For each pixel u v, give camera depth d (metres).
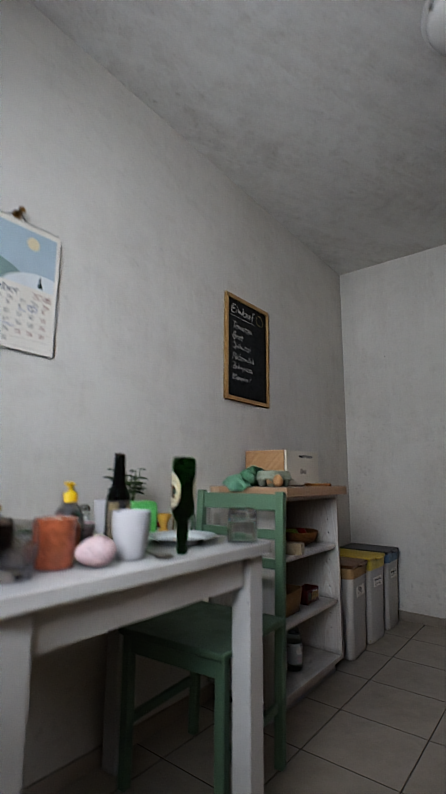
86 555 0.834
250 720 1.090
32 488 1.331
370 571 2.491
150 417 1.743
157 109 1.935
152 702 1.420
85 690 1.400
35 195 1.442
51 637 0.730
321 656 2.054
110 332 1.629
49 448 1.389
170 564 0.904
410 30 1.586
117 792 1.286
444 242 3.013
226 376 2.144
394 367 3.137
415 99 1.875
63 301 1.484
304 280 2.991
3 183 1.359
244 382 2.276
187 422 1.911
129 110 1.829
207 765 1.409
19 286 1.350
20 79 1.443
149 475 1.707
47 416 1.395
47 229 1.464
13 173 1.389
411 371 3.060
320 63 1.715
